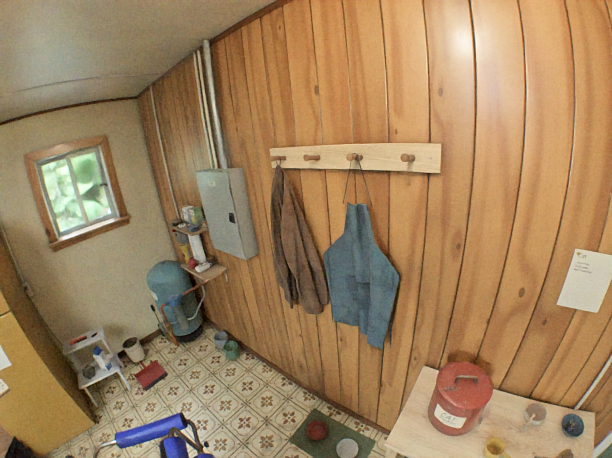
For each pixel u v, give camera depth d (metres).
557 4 0.368
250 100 1.135
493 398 0.803
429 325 0.966
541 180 0.577
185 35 1.002
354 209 0.907
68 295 1.713
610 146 0.422
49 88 1.015
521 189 0.620
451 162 0.722
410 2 0.604
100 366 1.650
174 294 2.128
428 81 0.676
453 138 0.694
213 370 2.018
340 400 1.586
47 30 0.505
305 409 1.649
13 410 0.843
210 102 1.228
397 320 1.059
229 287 1.966
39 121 1.340
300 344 1.616
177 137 1.688
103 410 1.536
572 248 0.567
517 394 0.795
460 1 0.525
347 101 0.856
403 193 0.855
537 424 0.632
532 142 0.562
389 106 0.776
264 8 0.878
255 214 1.412
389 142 0.821
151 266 2.329
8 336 0.920
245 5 0.835
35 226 1.454
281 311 1.607
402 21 0.643
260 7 0.872
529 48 0.474
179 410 1.636
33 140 1.336
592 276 0.538
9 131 1.155
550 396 0.700
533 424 0.639
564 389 0.657
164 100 1.650
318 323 1.410
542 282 0.650
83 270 1.812
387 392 1.265
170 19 0.810
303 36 0.855
